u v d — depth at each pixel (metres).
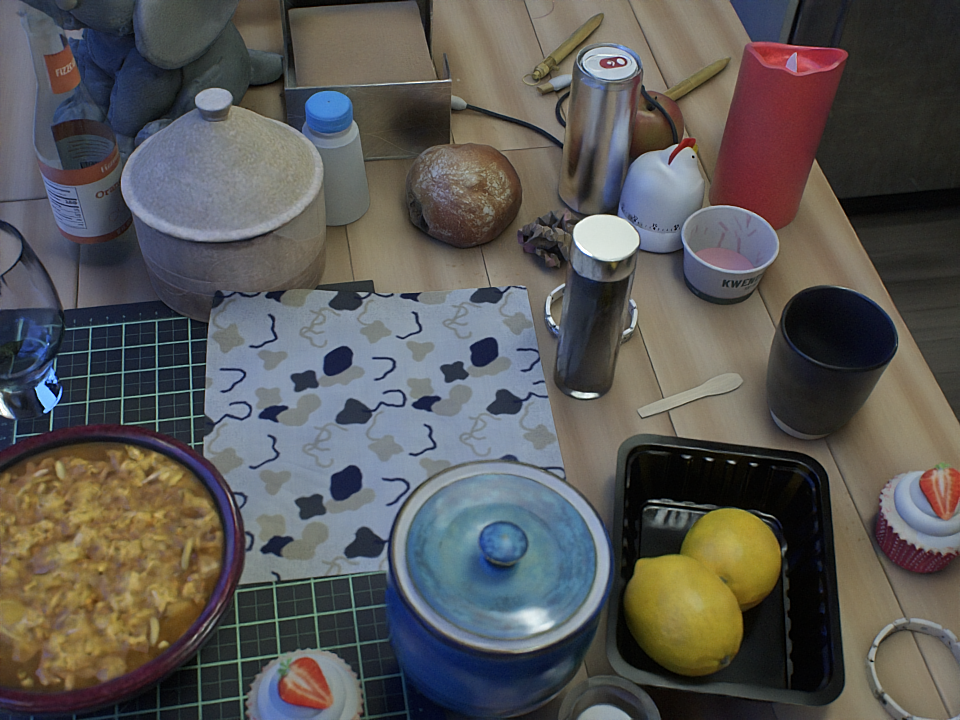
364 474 0.870
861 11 2.192
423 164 1.024
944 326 2.458
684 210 1.003
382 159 1.102
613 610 0.756
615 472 0.886
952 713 0.774
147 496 0.759
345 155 0.997
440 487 0.720
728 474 0.847
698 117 1.164
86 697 0.664
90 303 0.973
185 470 0.774
